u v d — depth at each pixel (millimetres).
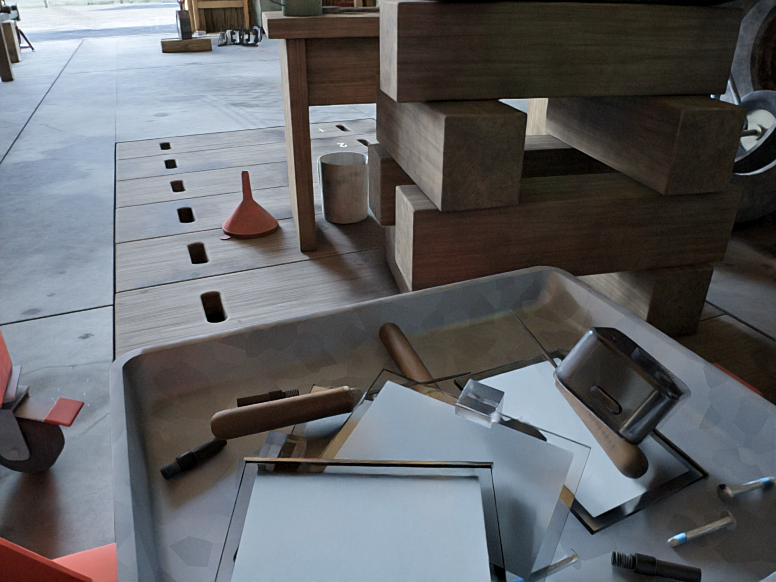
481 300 638
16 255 1248
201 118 2484
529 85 800
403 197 826
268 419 442
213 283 1133
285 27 1038
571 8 763
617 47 801
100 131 2292
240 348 544
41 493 661
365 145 2161
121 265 1204
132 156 1957
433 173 776
